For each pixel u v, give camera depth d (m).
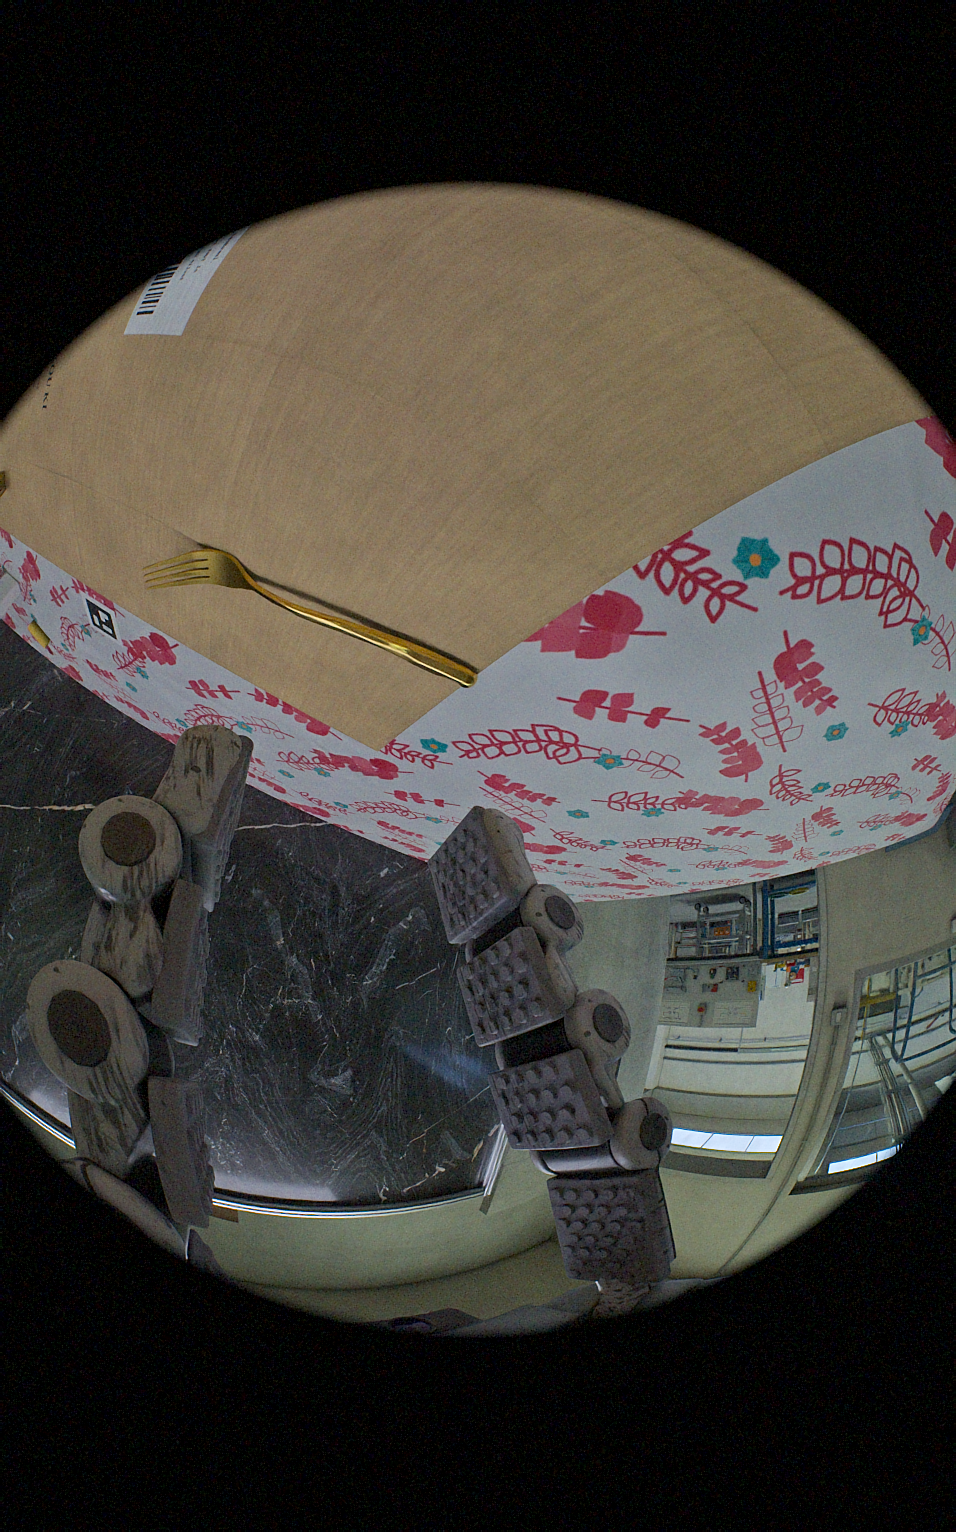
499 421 0.072
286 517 0.108
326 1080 0.342
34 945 0.148
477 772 0.268
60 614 0.164
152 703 0.284
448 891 0.078
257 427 0.072
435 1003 0.491
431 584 0.132
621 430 0.066
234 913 0.368
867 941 0.683
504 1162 0.674
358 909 0.476
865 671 0.098
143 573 0.131
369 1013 0.425
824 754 0.156
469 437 0.079
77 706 0.279
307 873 0.449
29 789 0.204
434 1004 0.490
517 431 0.075
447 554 0.119
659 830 0.298
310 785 0.373
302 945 0.409
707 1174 0.523
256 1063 0.298
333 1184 0.241
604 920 1.321
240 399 0.060
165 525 0.105
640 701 0.168
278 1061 0.318
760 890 3.150
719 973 2.844
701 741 0.182
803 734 0.150
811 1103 0.438
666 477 0.075
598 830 0.321
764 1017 5.966
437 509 0.103
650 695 0.163
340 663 0.184
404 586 0.135
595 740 0.205
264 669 0.199
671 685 0.154
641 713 0.176
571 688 0.173
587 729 0.198
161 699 0.272
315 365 0.054
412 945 0.506
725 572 0.098
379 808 0.386
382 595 0.140
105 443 0.051
